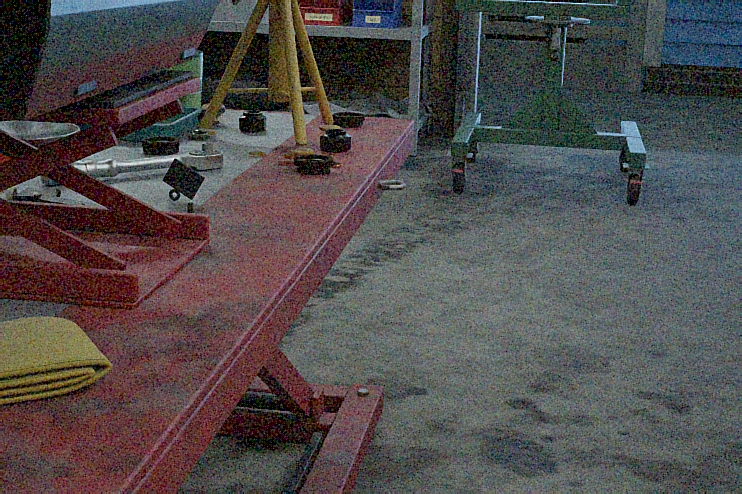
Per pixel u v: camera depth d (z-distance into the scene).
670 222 3.468
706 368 2.324
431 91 4.685
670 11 6.034
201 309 1.038
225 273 1.144
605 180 4.012
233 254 1.208
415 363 2.304
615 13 3.747
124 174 1.556
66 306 1.032
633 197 3.633
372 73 4.705
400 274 2.878
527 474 1.854
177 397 0.848
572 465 1.889
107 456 0.752
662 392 2.197
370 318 2.555
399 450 1.924
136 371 0.893
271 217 1.361
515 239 3.228
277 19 1.778
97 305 1.035
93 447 0.764
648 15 6.049
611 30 6.108
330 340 2.414
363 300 2.673
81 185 1.213
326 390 2.056
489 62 6.256
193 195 1.414
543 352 2.384
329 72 4.733
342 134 1.747
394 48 4.665
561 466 1.884
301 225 1.330
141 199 1.424
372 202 1.638
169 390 0.860
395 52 4.669
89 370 0.846
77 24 0.835
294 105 1.734
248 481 1.802
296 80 1.739
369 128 1.956
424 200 3.644
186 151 1.719
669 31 6.062
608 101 5.823
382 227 3.310
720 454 1.944
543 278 2.881
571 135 3.868
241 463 1.861
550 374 2.269
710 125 5.210
